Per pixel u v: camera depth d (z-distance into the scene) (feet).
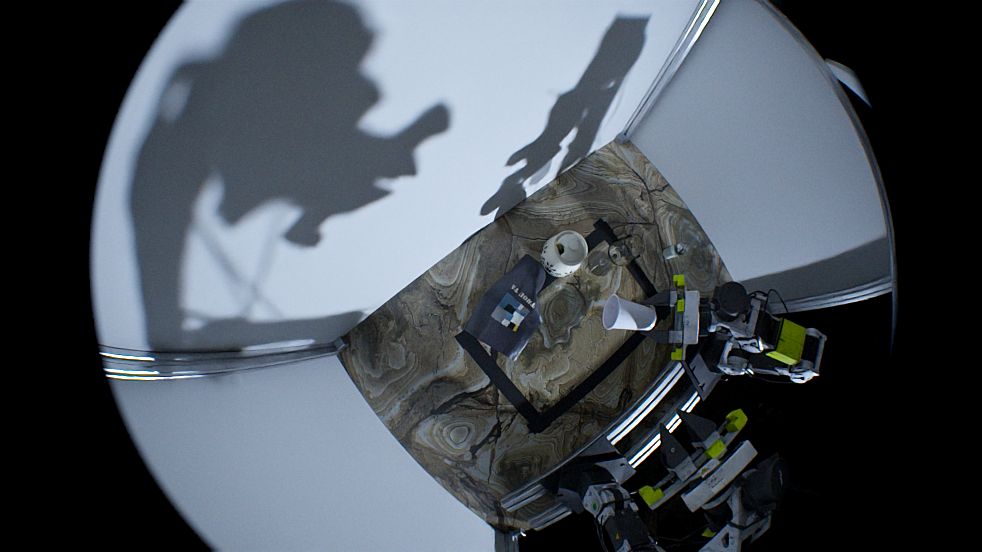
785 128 0.701
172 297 0.294
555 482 1.468
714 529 0.241
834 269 0.616
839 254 0.536
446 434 1.703
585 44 0.744
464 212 1.542
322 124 0.457
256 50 0.181
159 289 0.230
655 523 2.190
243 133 0.296
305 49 0.266
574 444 1.681
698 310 1.041
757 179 1.196
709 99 1.194
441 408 1.754
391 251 1.303
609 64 0.969
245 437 0.535
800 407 2.029
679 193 2.152
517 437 1.704
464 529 1.210
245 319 0.711
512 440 1.698
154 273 0.199
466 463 1.642
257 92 0.256
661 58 1.157
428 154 0.859
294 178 0.514
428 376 1.811
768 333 0.815
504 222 2.081
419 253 1.601
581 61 0.847
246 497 0.277
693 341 1.010
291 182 0.515
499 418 1.742
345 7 0.241
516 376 1.820
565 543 3.177
